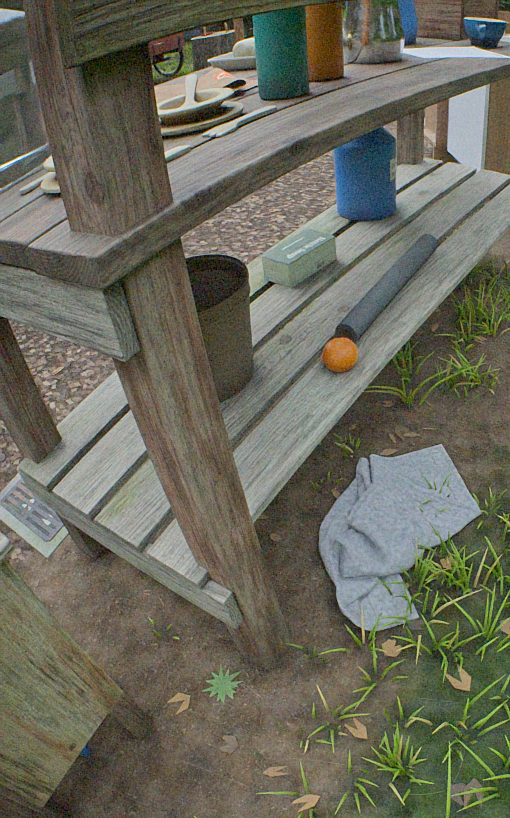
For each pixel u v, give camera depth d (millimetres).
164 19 295
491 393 1470
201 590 803
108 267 392
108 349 471
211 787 880
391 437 1370
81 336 480
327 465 1319
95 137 329
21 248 423
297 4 396
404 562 1122
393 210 1477
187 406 568
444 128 2235
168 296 481
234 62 863
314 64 715
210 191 453
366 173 1347
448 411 1427
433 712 974
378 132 1295
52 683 676
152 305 467
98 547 1154
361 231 1419
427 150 2685
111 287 421
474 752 928
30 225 439
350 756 925
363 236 1400
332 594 1119
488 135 1875
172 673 1006
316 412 991
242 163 482
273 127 563
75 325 471
